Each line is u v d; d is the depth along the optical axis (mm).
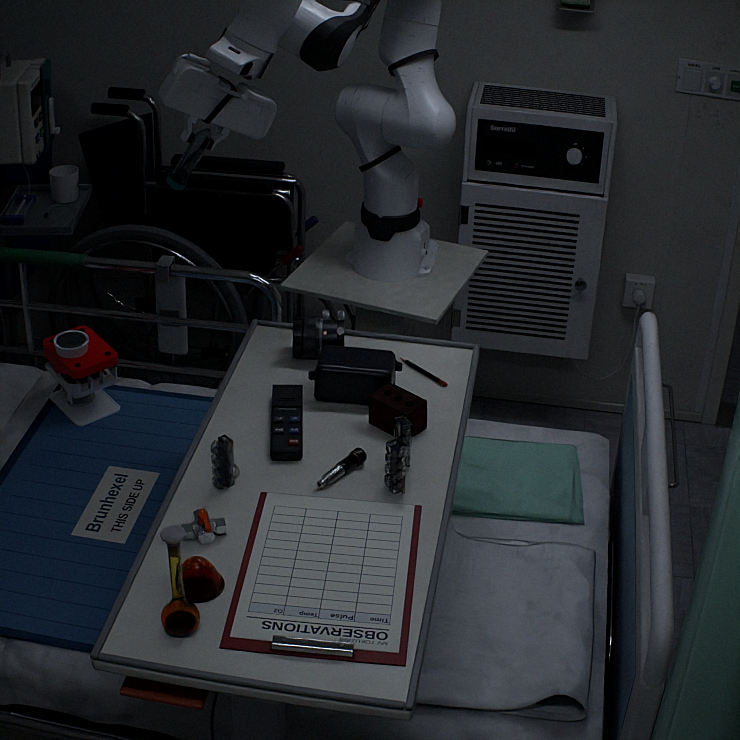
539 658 1821
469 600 1963
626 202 3330
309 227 3412
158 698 1477
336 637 1505
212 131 3412
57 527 2085
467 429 2398
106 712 1807
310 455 1837
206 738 1798
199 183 3199
